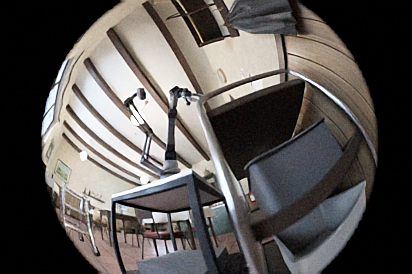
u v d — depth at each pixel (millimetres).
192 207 245
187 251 456
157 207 615
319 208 254
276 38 246
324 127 202
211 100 2598
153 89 1839
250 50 531
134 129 2547
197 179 330
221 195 595
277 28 160
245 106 319
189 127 3092
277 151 246
